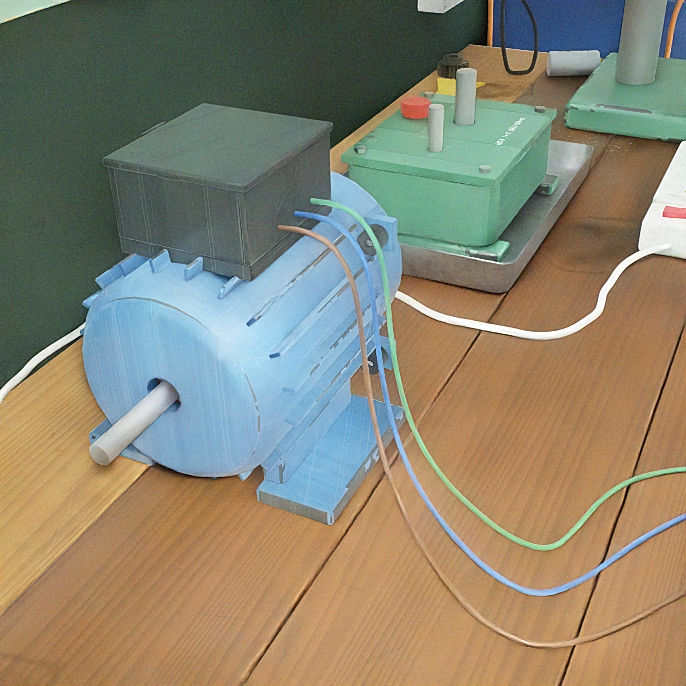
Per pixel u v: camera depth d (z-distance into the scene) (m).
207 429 0.545
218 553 0.562
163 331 0.520
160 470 0.628
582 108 1.132
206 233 0.516
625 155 1.079
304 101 1.085
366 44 1.202
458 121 0.927
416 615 0.519
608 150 1.093
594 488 0.604
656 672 0.485
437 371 0.719
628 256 0.871
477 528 0.576
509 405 0.681
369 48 1.212
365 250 0.606
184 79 0.865
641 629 0.508
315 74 1.094
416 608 0.524
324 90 1.124
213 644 0.506
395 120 0.941
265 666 0.493
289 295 0.550
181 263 0.536
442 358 0.734
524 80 1.322
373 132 0.913
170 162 0.513
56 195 0.745
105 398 0.573
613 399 0.684
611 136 1.132
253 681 0.485
